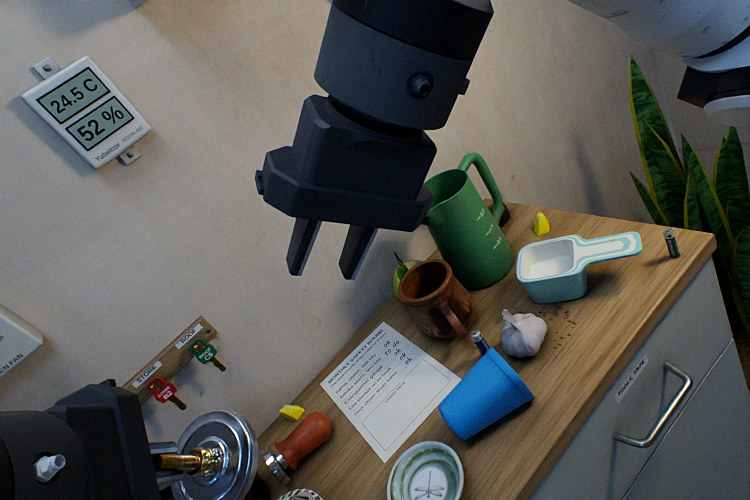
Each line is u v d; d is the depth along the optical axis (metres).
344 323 0.868
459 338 0.735
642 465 0.685
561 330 0.655
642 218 1.307
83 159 0.613
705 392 0.744
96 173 0.623
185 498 0.420
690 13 0.311
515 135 1.001
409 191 0.333
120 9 0.605
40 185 0.596
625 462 0.660
